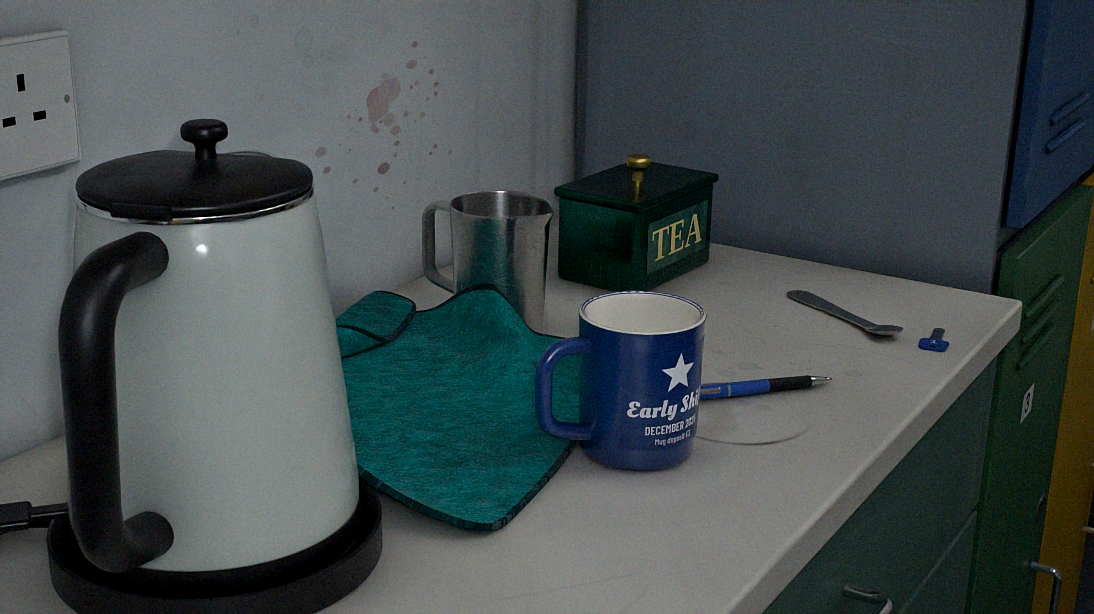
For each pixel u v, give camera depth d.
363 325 1.133
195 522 0.726
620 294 0.957
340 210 1.173
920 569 1.181
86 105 0.931
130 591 0.748
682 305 0.947
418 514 0.864
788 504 0.885
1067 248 1.456
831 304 1.222
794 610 0.917
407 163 1.239
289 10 1.077
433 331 1.140
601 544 0.834
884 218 1.320
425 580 0.793
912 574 1.162
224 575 0.736
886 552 1.081
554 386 1.025
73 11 0.908
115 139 0.957
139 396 0.714
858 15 1.281
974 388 1.222
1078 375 1.653
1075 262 1.508
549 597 0.779
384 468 0.912
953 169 1.274
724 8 1.345
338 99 1.144
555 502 0.882
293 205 0.724
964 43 1.239
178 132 1.004
